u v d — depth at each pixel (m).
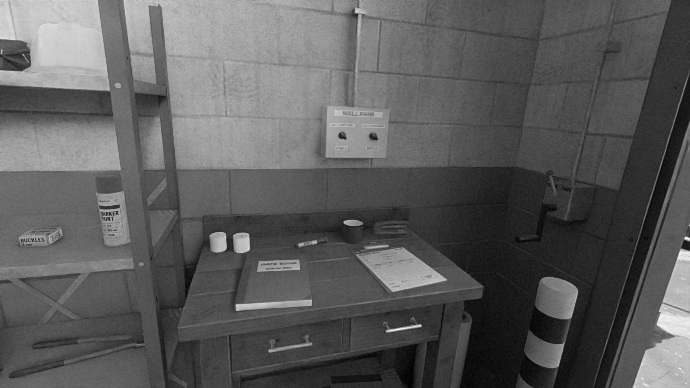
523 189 1.604
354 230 1.283
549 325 1.097
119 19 0.699
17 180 1.076
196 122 1.183
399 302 0.951
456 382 1.679
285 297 0.883
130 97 0.746
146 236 0.831
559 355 1.122
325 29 1.223
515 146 1.617
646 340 1.228
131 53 1.077
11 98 1.016
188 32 1.103
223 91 1.184
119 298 1.269
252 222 1.301
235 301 0.855
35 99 1.034
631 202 1.050
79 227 1.015
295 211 1.358
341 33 1.243
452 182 1.568
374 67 1.314
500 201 1.684
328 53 1.249
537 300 1.132
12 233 0.950
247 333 0.876
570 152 1.364
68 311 1.219
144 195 0.823
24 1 0.966
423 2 1.301
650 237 1.062
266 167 1.298
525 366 1.186
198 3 1.089
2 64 0.820
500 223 1.723
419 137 1.455
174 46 1.102
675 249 1.126
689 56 0.902
